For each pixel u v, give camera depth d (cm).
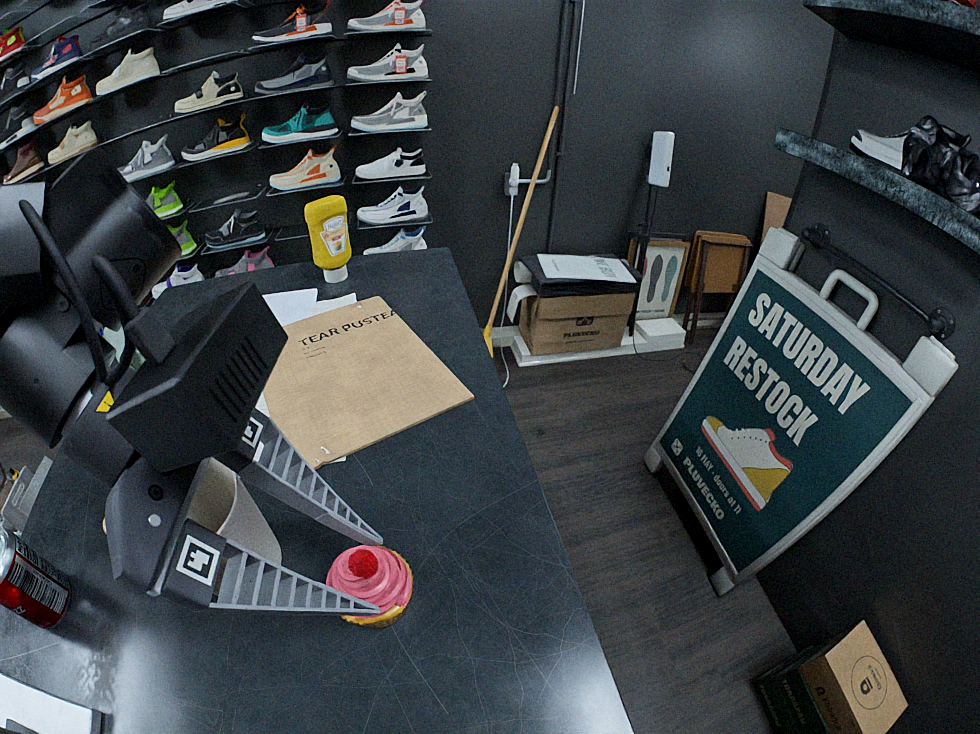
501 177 172.5
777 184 202.9
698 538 141.1
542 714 21.7
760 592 121.4
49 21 49.6
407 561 30.3
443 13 116.1
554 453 172.4
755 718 85.6
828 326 85.2
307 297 60.0
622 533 143.4
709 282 231.4
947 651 45.5
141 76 84.7
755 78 152.5
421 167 149.2
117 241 11.0
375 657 24.1
